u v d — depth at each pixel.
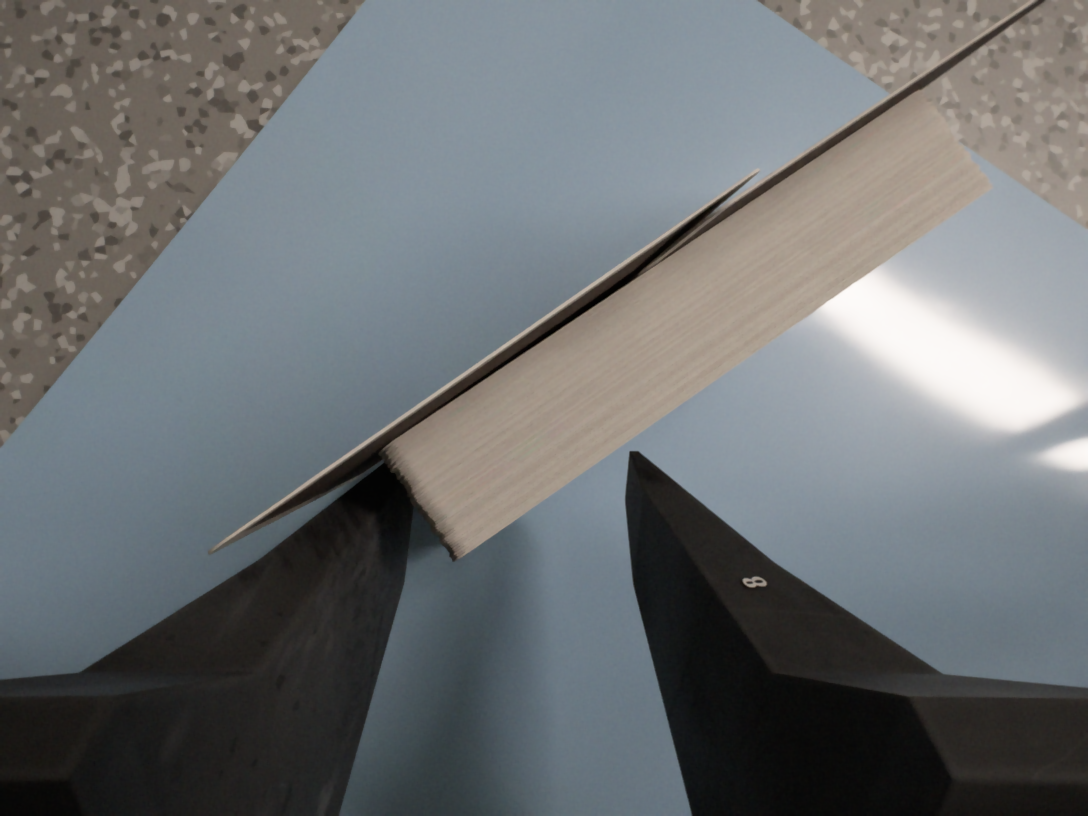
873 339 0.165
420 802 0.149
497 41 0.167
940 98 0.173
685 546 0.095
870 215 0.100
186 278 0.156
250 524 0.066
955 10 0.176
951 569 0.161
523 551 0.155
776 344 0.164
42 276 0.155
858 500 0.161
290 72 0.163
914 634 0.159
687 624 0.095
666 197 0.166
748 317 0.097
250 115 0.162
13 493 0.149
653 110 0.167
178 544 0.151
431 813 0.149
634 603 0.156
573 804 0.151
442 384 0.158
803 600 0.084
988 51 0.176
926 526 0.162
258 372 0.155
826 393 0.163
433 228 0.161
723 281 0.098
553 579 0.155
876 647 0.076
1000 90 0.175
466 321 0.159
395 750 0.149
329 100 0.162
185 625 0.077
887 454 0.163
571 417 0.094
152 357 0.154
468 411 0.094
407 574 0.153
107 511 0.150
